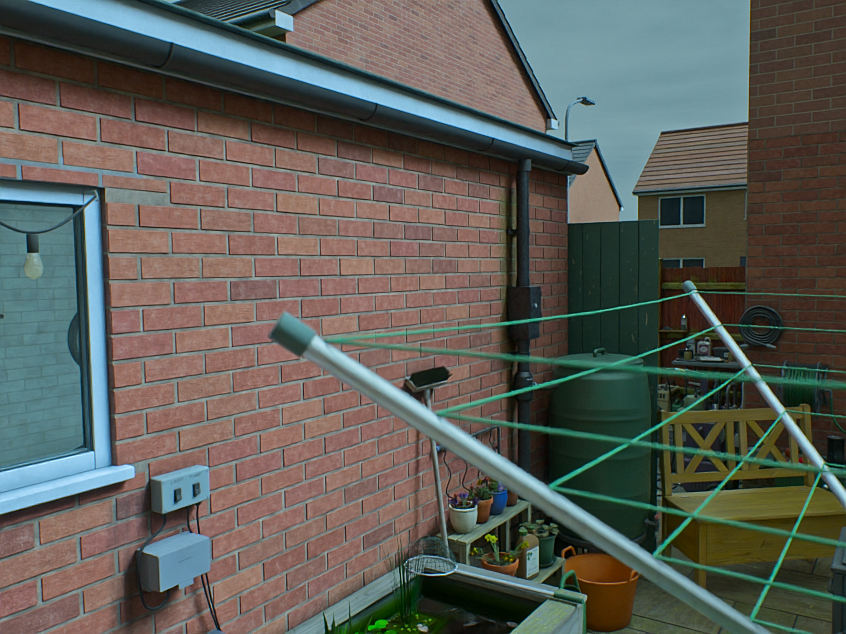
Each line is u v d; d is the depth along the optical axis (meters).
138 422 2.069
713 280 8.699
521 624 2.599
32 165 1.806
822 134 4.912
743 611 3.840
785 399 4.854
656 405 4.384
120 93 2.000
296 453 2.603
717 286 8.628
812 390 4.736
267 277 2.470
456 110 3.398
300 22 8.954
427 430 0.680
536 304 3.834
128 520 2.055
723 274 8.633
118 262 2.005
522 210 3.858
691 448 5.653
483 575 3.019
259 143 2.425
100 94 1.949
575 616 2.766
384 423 3.033
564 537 4.088
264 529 2.485
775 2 5.017
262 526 2.480
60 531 1.889
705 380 5.886
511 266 3.945
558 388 4.063
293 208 2.559
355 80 2.788
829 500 4.175
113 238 1.990
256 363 2.439
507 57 13.421
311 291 2.647
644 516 4.044
